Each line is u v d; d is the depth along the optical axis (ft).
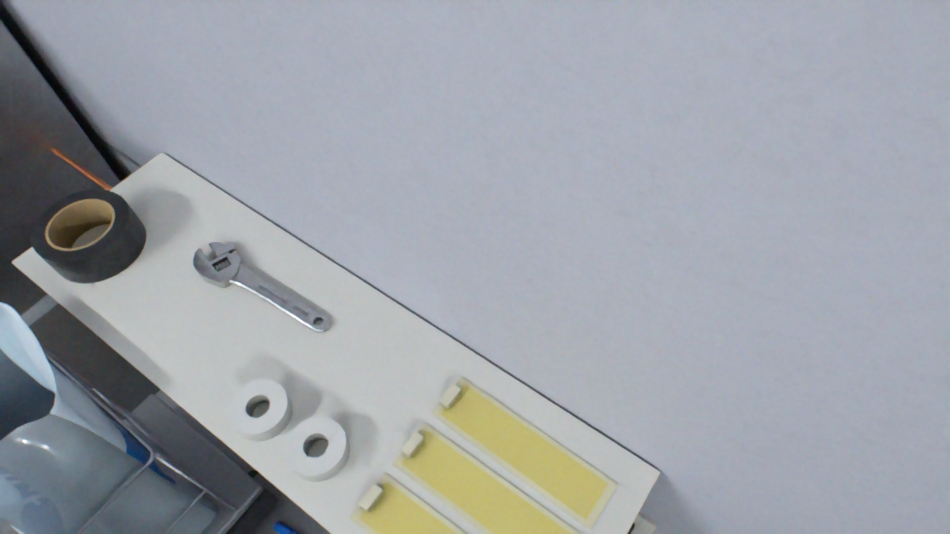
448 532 1.977
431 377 2.285
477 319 2.130
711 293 1.296
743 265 1.183
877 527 1.542
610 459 2.104
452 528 1.983
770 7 0.819
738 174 1.040
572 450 2.123
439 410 2.207
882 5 0.740
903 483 1.357
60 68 3.048
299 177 2.195
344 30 1.422
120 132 3.213
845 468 1.447
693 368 1.537
